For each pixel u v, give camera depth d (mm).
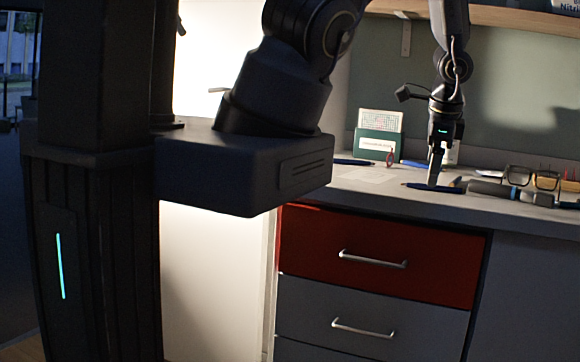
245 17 1377
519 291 873
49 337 619
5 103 9784
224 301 1565
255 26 1369
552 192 1076
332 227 1001
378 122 1324
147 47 574
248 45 1387
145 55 574
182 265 1615
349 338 1027
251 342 1548
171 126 681
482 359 920
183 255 1606
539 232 825
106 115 531
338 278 1014
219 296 1571
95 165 512
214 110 1468
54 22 538
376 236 968
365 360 1021
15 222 3064
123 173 553
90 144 534
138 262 598
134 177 572
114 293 567
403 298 973
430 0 800
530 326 872
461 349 934
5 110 9818
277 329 1092
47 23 544
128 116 565
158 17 654
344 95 1503
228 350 1595
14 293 2056
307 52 642
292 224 1034
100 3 500
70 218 545
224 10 1402
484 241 887
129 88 558
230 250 1522
